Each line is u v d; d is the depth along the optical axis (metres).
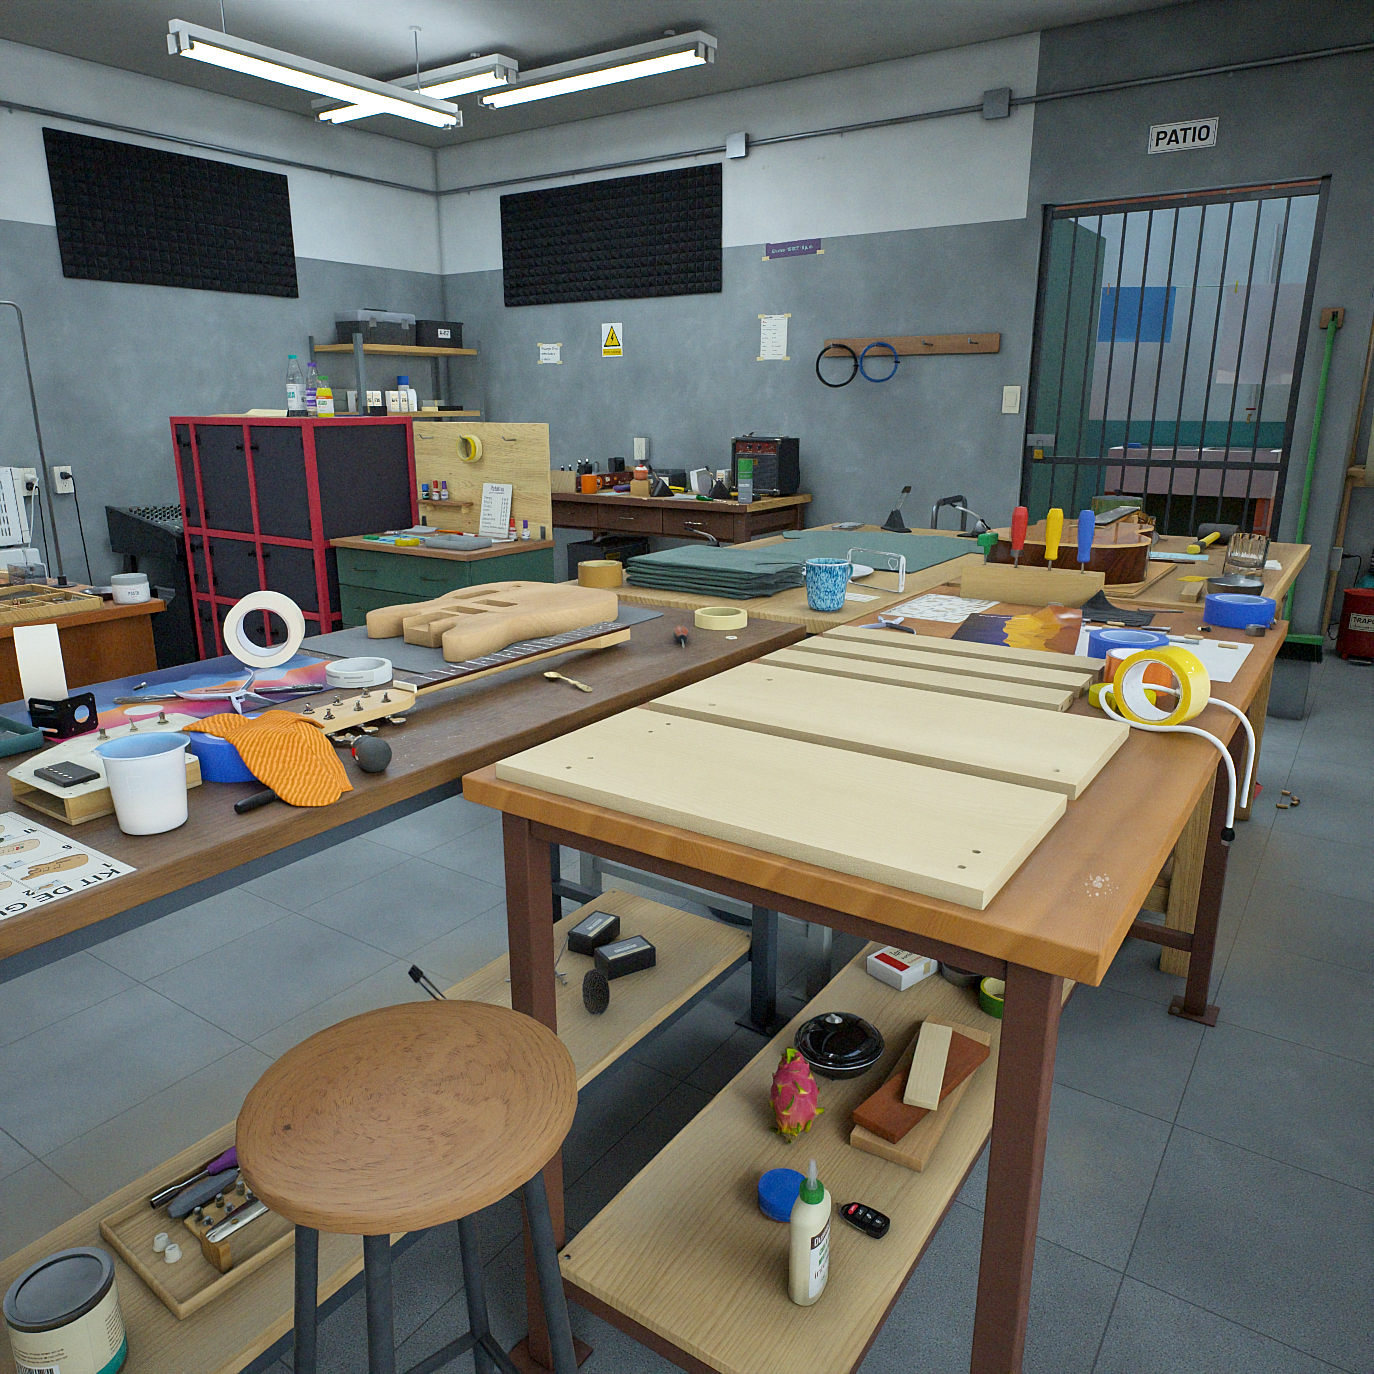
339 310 5.739
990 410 4.616
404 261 6.050
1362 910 2.632
